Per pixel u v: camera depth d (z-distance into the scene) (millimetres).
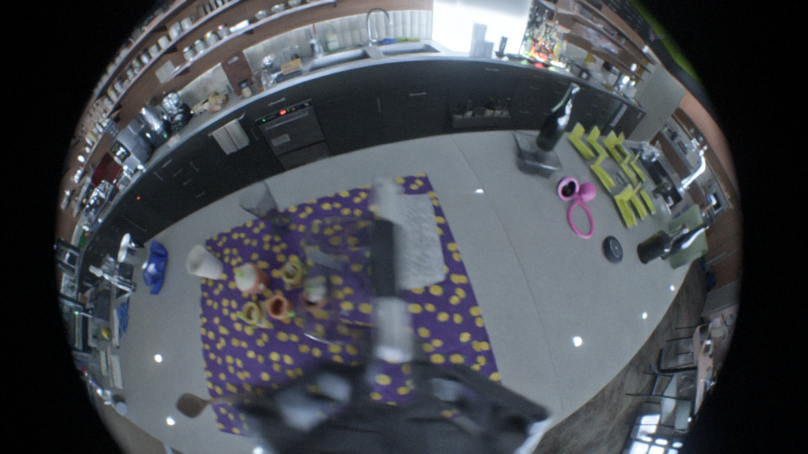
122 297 435
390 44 1219
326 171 613
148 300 442
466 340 415
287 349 411
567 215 525
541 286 452
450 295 455
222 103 964
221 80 972
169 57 521
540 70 1164
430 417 58
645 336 347
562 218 528
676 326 1006
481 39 956
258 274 419
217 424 306
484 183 578
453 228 521
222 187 1543
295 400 70
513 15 800
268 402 59
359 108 1377
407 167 606
